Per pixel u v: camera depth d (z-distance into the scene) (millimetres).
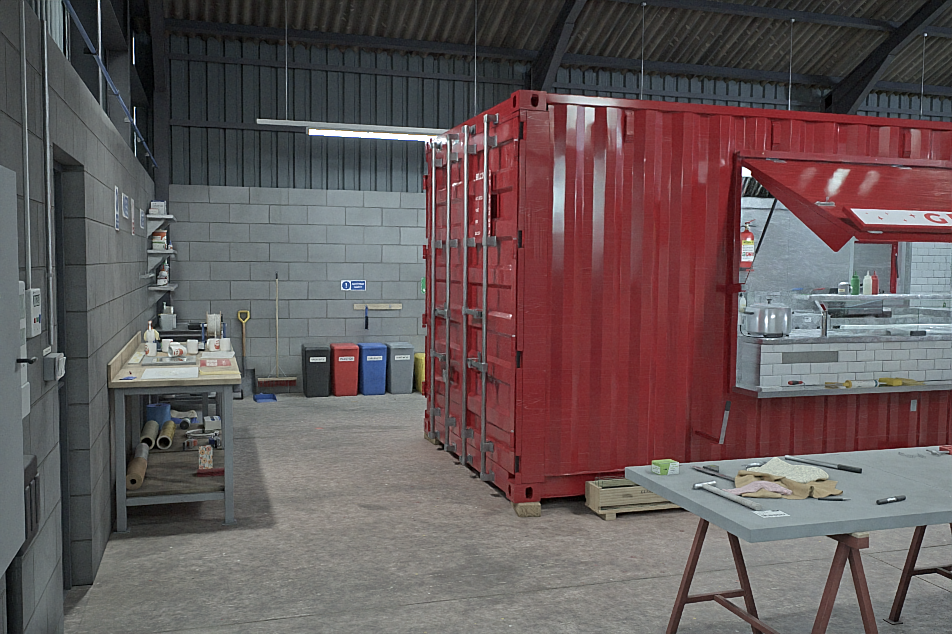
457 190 6785
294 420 8733
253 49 10336
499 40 10810
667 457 5890
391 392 10474
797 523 2801
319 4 9887
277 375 10375
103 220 4915
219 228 10138
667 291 5817
